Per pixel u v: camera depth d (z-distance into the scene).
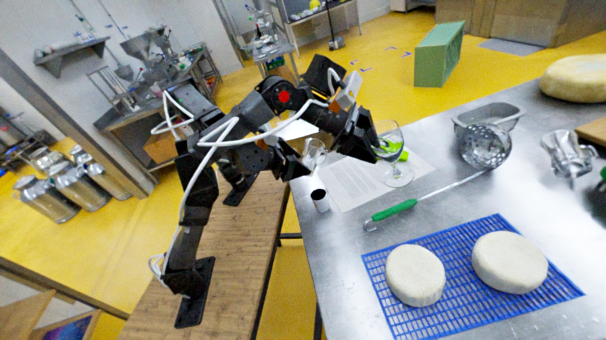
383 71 3.334
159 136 2.648
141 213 2.480
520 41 2.738
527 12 2.556
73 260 2.230
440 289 0.394
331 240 0.580
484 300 0.403
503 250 0.401
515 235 0.412
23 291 1.367
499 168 0.589
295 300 1.352
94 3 2.942
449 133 0.737
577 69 0.676
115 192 2.698
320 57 0.443
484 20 3.084
